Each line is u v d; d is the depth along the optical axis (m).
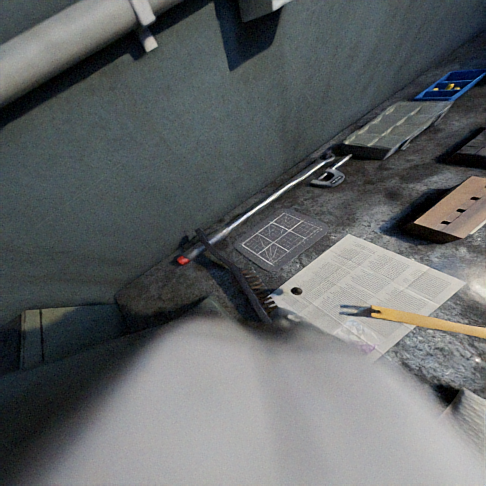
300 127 0.321
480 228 0.221
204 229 0.391
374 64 0.310
